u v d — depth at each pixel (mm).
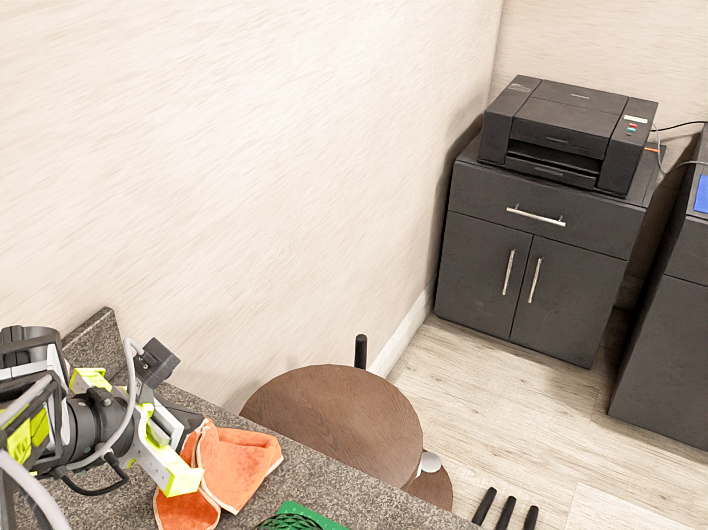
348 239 1521
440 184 2069
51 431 465
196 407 841
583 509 1765
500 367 2184
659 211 2204
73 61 687
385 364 2078
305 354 1499
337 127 1292
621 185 1767
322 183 1308
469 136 2207
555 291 2010
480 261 2082
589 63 2058
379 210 1647
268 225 1164
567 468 1869
